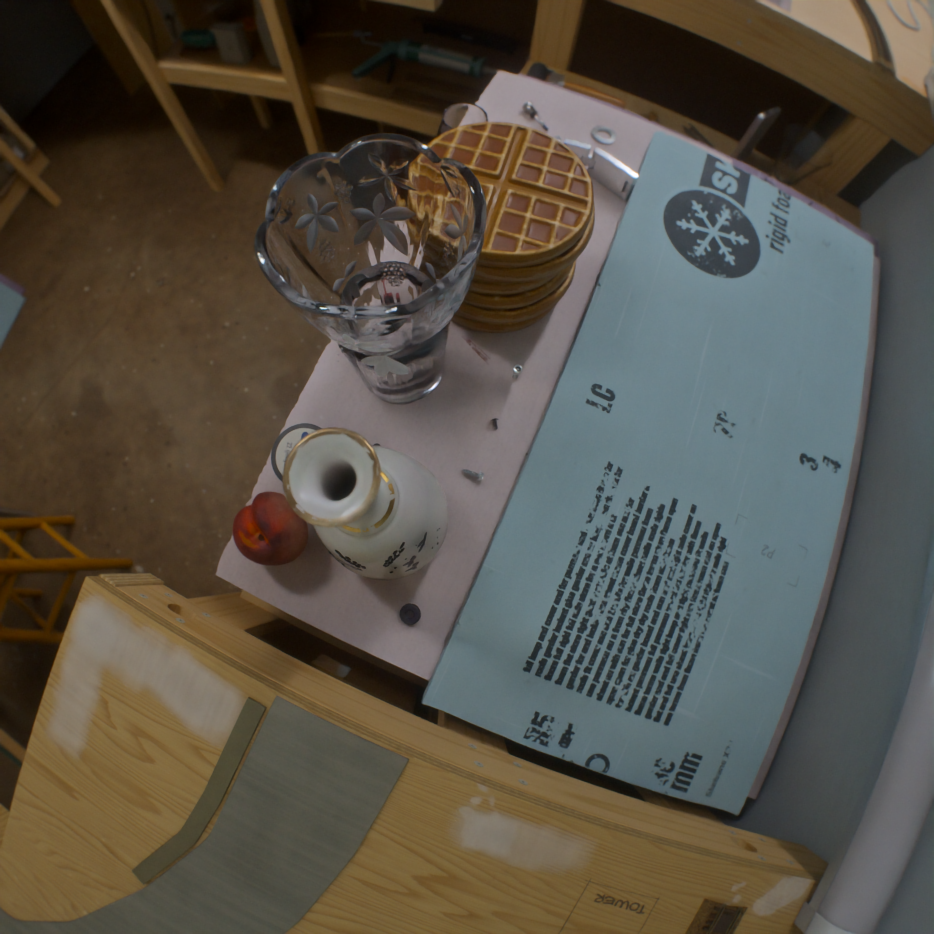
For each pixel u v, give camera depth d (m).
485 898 0.282
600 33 0.932
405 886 0.283
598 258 0.550
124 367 1.463
